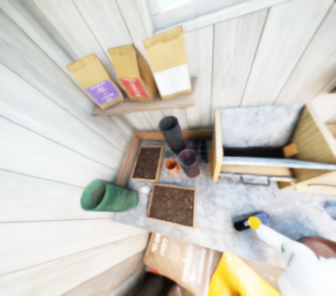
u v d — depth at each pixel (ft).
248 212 1.847
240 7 1.041
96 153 2.101
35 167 1.354
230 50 1.319
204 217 1.969
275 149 1.758
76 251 1.786
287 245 1.105
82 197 1.632
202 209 2.037
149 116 2.545
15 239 1.215
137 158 2.785
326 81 1.430
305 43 1.173
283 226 1.663
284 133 1.624
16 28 1.215
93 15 1.249
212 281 3.388
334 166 1.021
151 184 2.530
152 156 2.721
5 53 1.149
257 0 1.009
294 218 1.675
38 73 1.375
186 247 3.192
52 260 1.516
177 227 2.000
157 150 2.775
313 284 0.667
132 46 1.140
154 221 2.144
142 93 1.544
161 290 3.279
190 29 1.218
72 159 1.727
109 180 2.385
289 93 1.628
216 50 1.340
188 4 1.148
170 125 2.111
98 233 2.148
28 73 1.298
